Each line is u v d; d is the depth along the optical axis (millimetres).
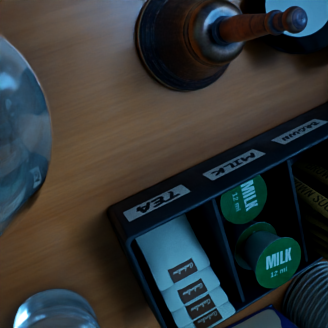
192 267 259
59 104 230
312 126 269
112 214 245
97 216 258
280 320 322
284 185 260
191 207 220
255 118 287
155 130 258
